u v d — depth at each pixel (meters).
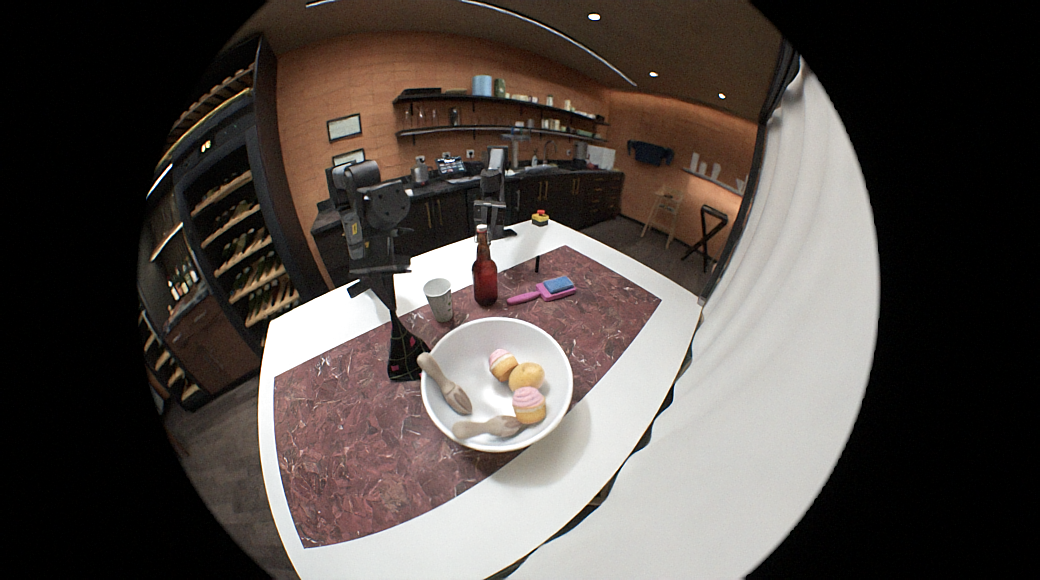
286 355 0.443
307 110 0.848
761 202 0.305
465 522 0.228
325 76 0.766
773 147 0.198
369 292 0.702
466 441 0.262
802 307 0.078
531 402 0.330
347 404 0.378
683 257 2.546
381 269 0.327
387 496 0.242
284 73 0.480
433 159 1.841
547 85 2.043
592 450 0.335
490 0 0.641
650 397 0.411
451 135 1.809
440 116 1.628
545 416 0.349
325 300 0.657
